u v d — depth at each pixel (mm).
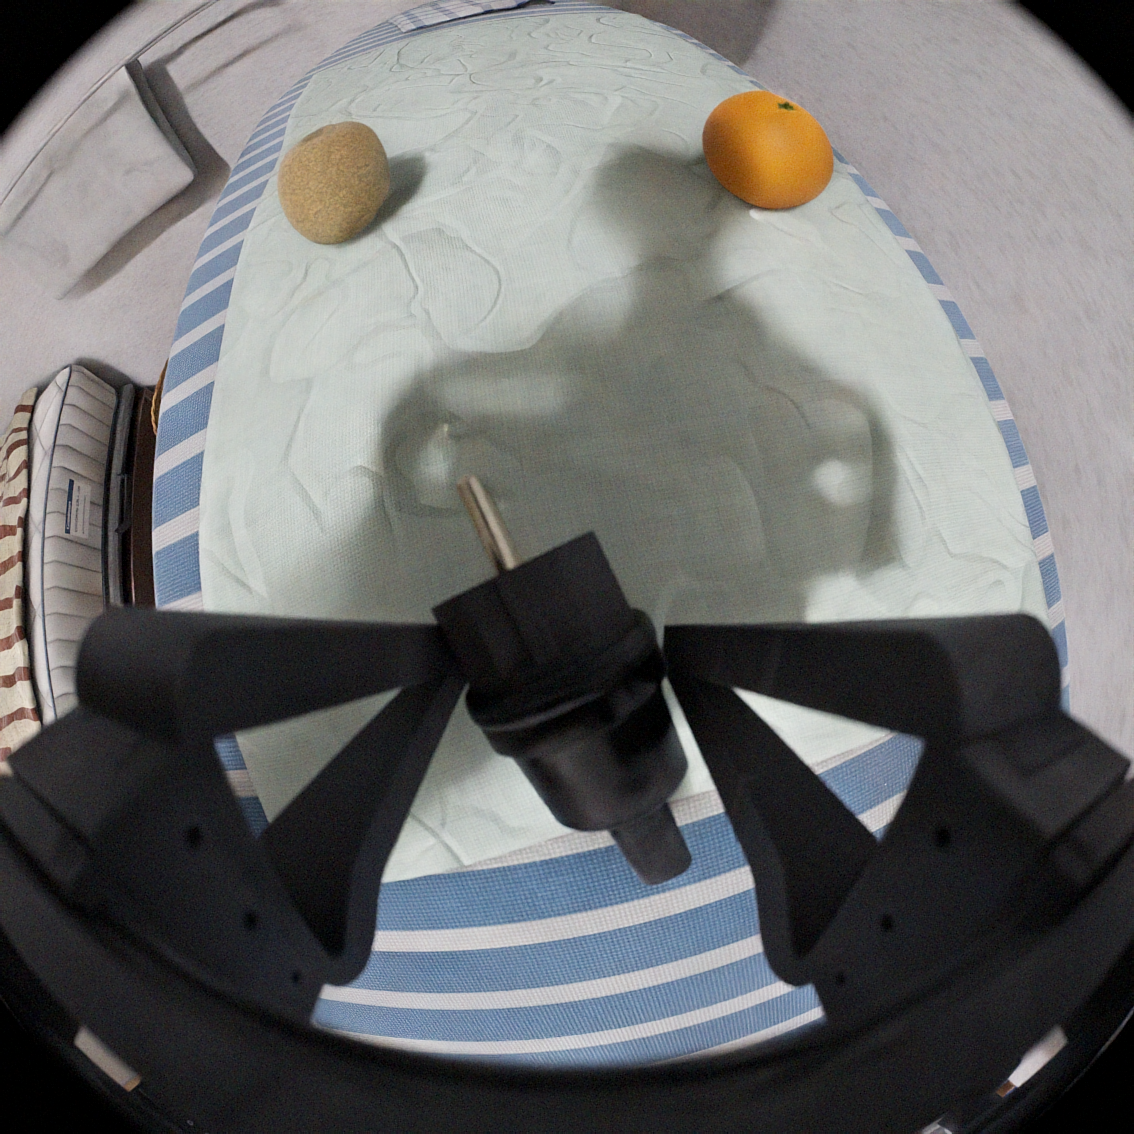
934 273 133
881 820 107
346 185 99
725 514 117
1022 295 134
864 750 110
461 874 106
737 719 73
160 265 480
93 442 572
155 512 120
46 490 433
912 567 115
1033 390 156
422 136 142
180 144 254
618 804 76
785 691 51
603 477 119
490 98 147
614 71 152
